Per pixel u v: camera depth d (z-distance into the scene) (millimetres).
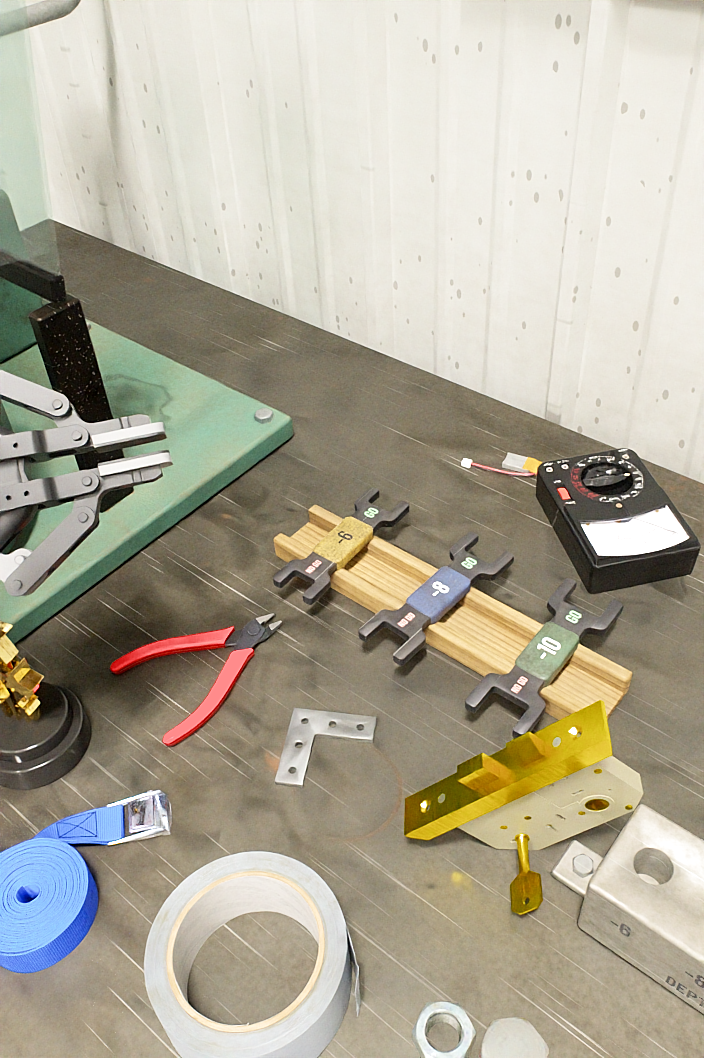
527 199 828
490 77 784
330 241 1018
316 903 520
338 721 656
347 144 925
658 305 798
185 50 997
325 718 659
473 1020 514
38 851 572
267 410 883
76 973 542
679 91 691
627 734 643
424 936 548
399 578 751
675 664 684
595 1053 499
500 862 580
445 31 783
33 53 1171
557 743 512
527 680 643
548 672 645
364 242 959
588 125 732
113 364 965
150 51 1026
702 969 482
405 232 941
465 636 704
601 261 815
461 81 804
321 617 733
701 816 596
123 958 547
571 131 764
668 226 753
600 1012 514
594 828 593
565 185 796
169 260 1233
